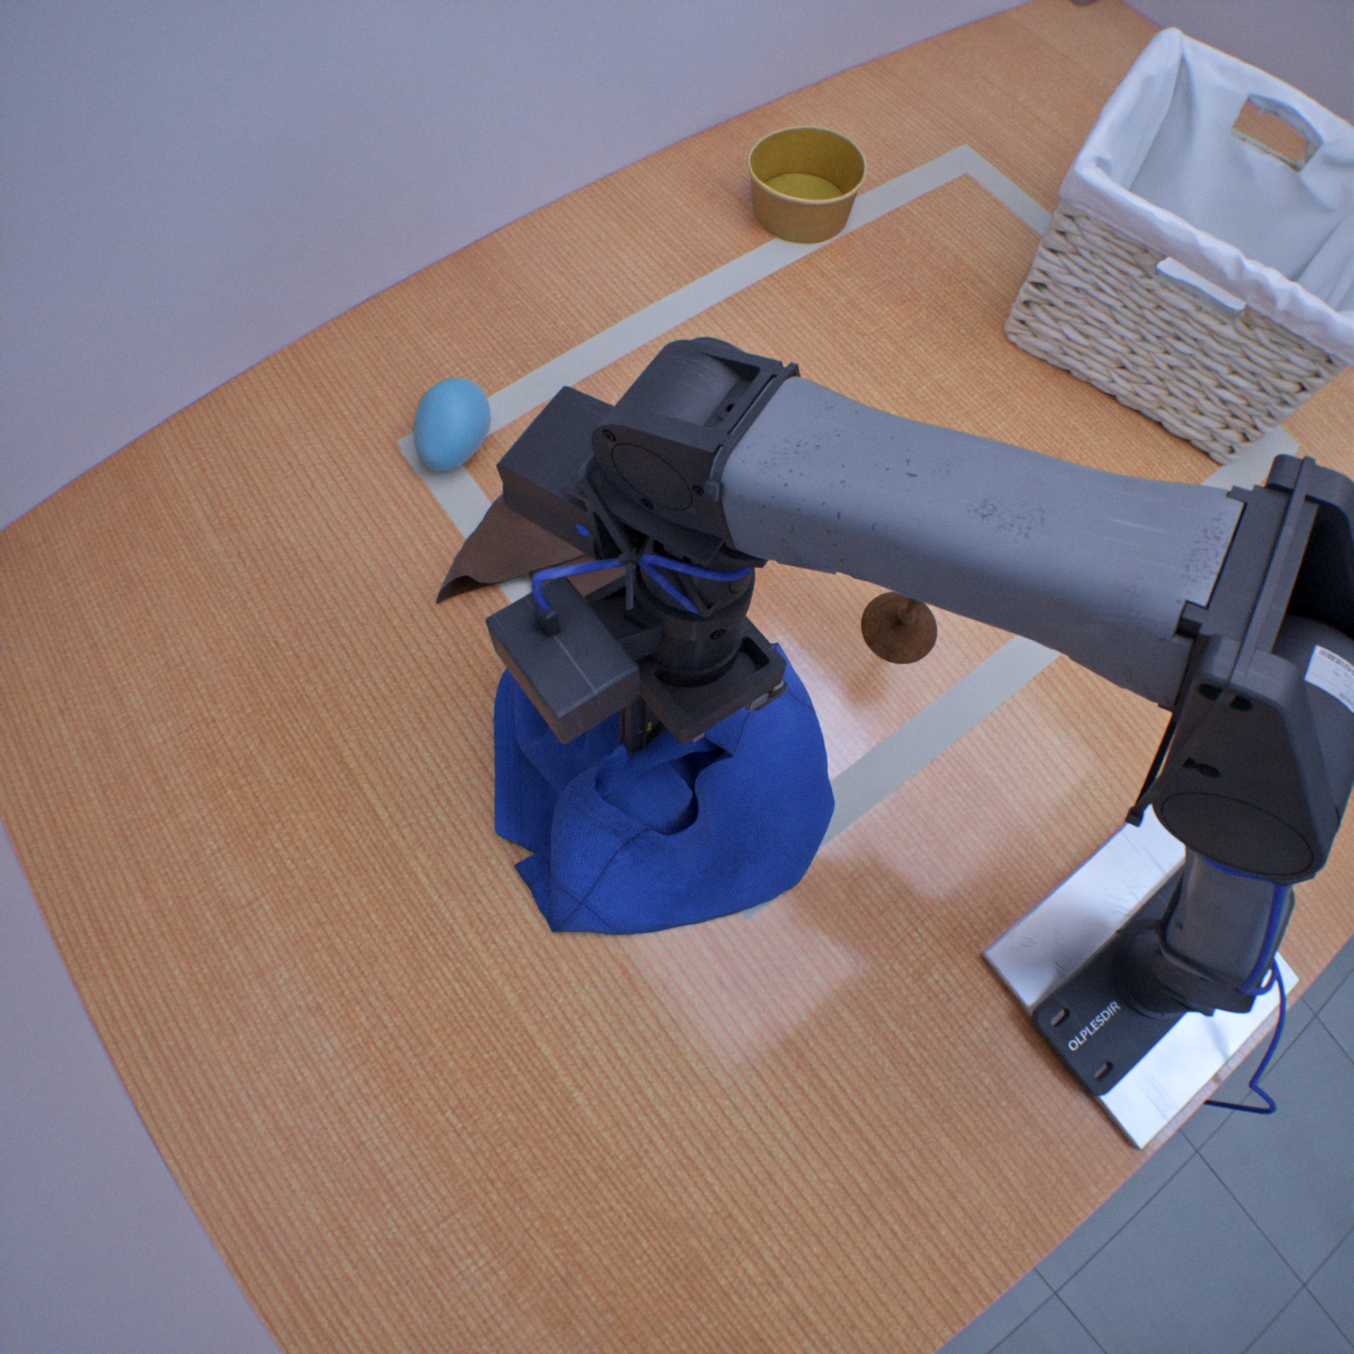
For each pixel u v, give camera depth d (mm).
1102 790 649
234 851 620
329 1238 532
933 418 758
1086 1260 1162
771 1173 556
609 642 432
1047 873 628
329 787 639
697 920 601
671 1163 558
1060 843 635
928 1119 569
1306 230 714
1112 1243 1169
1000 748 659
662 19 726
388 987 592
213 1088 563
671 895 607
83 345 631
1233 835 285
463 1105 567
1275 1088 1245
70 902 602
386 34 588
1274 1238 1164
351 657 673
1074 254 668
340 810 633
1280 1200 1184
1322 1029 1275
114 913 601
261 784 638
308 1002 586
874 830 637
